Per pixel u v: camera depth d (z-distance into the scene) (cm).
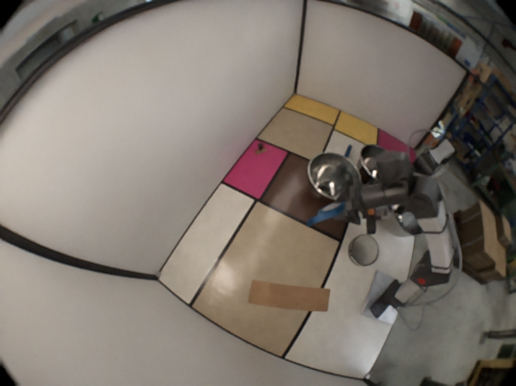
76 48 10.5
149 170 43.1
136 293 40.6
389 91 80.6
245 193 83.4
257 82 71.1
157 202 51.5
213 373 25.4
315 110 113.7
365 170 70.0
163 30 23.4
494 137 102.3
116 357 13.6
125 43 18.6
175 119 43.2
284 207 79.8
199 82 43.3
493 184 132.2
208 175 73.7
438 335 80.9
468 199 155.7
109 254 37.8
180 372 20.3
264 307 60.2
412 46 47.4
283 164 90.9
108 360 11.7
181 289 63.1
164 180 50.6
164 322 36.4
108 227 35.5
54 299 12.0
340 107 113.5
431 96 62.1
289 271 66.8
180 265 67.9
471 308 79.3
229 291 63.3
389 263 65.0
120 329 21.1
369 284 61.7
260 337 54.4
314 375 40.6
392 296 48.1
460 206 151.3
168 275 65.6
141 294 42.4
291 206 79.9
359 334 51.6
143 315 32.5
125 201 38.9
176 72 34.5
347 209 35.0
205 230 75.3
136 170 38.8
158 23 21.1
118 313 25.4
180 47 30.4
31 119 9.2
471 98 103.3
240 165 91.1
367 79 83.8
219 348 39.3
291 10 55.9
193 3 23.3
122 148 32.0
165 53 28.2
